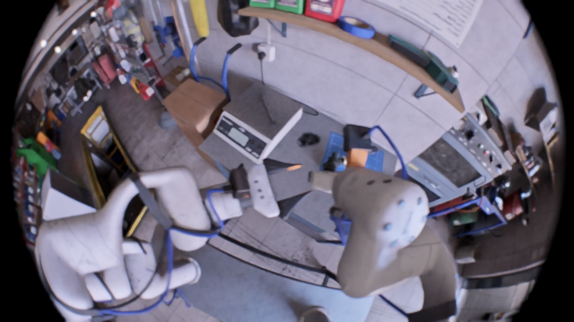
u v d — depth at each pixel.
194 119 0.776
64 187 0.690
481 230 0.892
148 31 1.041
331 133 0.828
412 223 0.124
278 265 1.236
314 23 0.383
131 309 0.714
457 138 0.607
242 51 0.821
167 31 0.837
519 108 0.361
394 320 0.920
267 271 0.542
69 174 1.241
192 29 0.830
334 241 0.992
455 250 1.227
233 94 1.232
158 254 0.507
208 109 0.807
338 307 0.471
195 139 1.038
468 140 0.538
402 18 0.332
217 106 0.828
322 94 0.793
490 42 0.159
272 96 0.792
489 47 0.174
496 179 0.765
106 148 2.462
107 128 2.331
